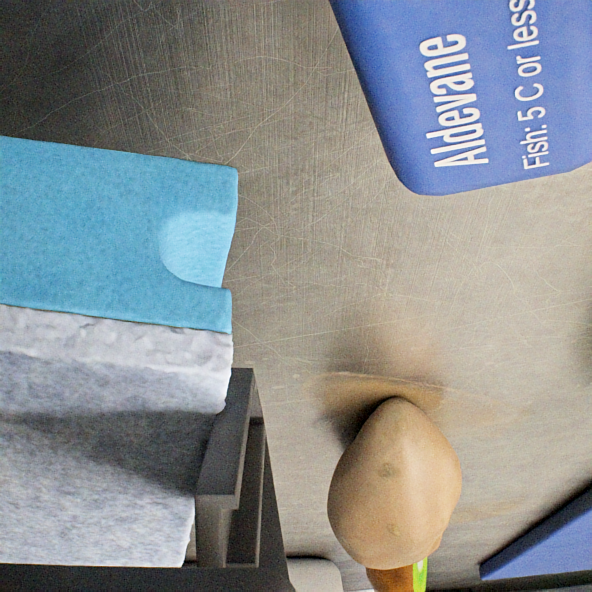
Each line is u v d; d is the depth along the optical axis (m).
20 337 0.125
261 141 0.201
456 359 0.326
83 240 0.140
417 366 0.329
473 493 0.519
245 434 0.128
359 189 0.221
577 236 0.249
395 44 0.138
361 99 0.190
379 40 0.138
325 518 0.550
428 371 0.335
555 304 0.289
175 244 0.152
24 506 0.160
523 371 0.342
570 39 0.139
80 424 0.139
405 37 0.137
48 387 0.131
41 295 0.131
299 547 0.632
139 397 0.133
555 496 0.548
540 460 0.465
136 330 0.130
